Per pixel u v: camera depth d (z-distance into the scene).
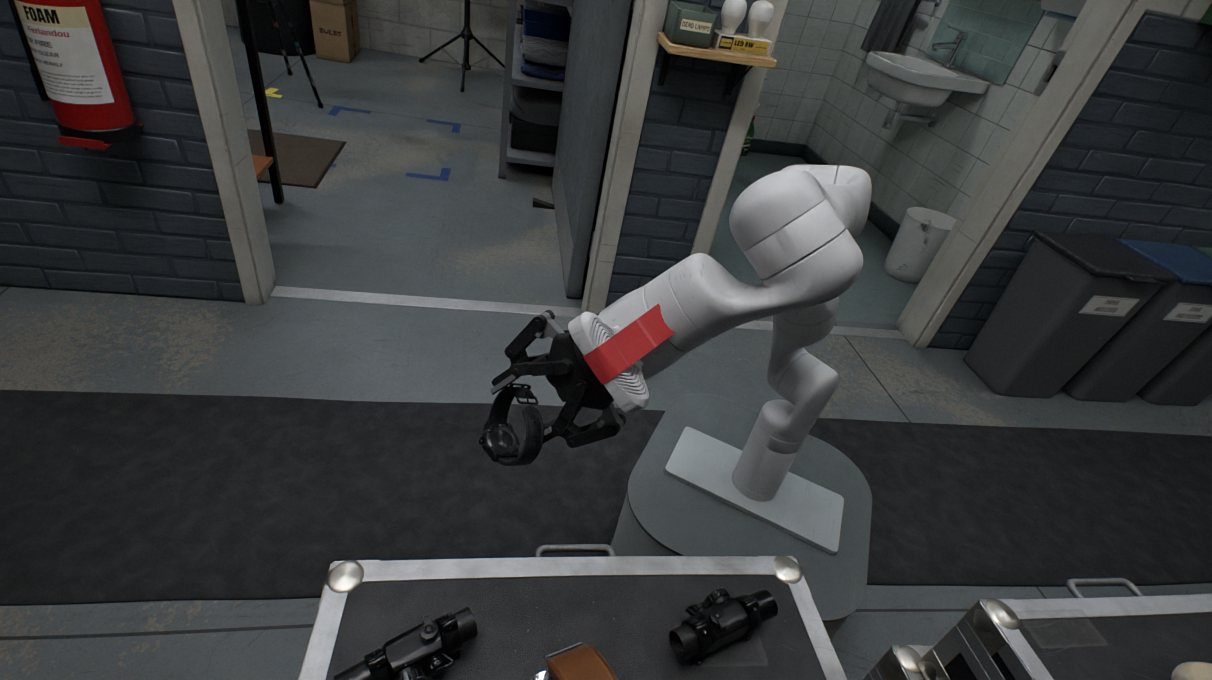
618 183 1.781
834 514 1.178
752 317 0.446
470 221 2.611
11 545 1.179
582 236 2.071
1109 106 1.841
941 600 1.431
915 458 1.814
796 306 0.428
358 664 0.562
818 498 1.204
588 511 1.451
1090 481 1.866
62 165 1.596
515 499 1.444
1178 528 1.762
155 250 1.764
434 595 0.666
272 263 1.981
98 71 1.354
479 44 4.424
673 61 1.515
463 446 1.552
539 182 3.102
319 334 1.831
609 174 1.787
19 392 1.475
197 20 1.426
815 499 1.201
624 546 1.177
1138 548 1.671
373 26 4.553
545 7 3.548
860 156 3.569
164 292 1.847
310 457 1.450
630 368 0.466
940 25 3.012
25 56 1.442
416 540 1.316
